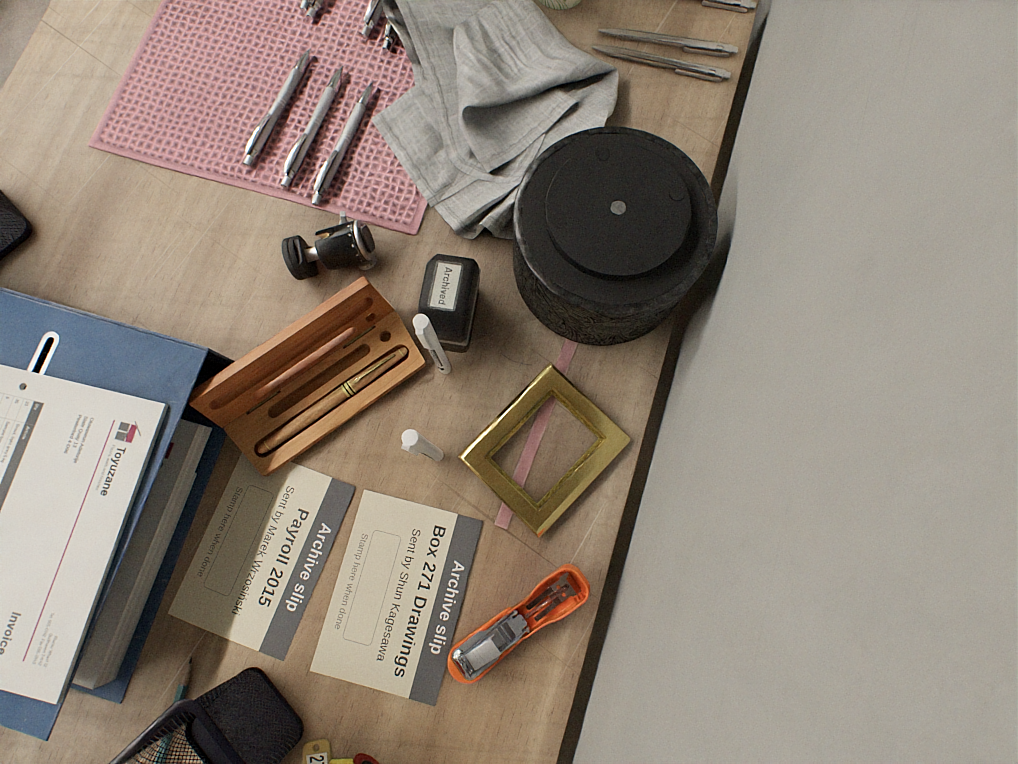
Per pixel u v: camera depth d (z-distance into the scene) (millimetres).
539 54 553
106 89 571
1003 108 169
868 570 167
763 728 197
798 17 462
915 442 163
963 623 128
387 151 552
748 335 343
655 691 317
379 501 486
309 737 451
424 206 540
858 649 161
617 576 505
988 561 127
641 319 452
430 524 483
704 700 251
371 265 521
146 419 422
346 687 458
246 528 483
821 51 370
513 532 482
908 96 231
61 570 401
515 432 499
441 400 505
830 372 226
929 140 205
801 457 229
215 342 517
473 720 453
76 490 412
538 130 540
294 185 545
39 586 399
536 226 444
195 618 468
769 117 458
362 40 577
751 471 276
